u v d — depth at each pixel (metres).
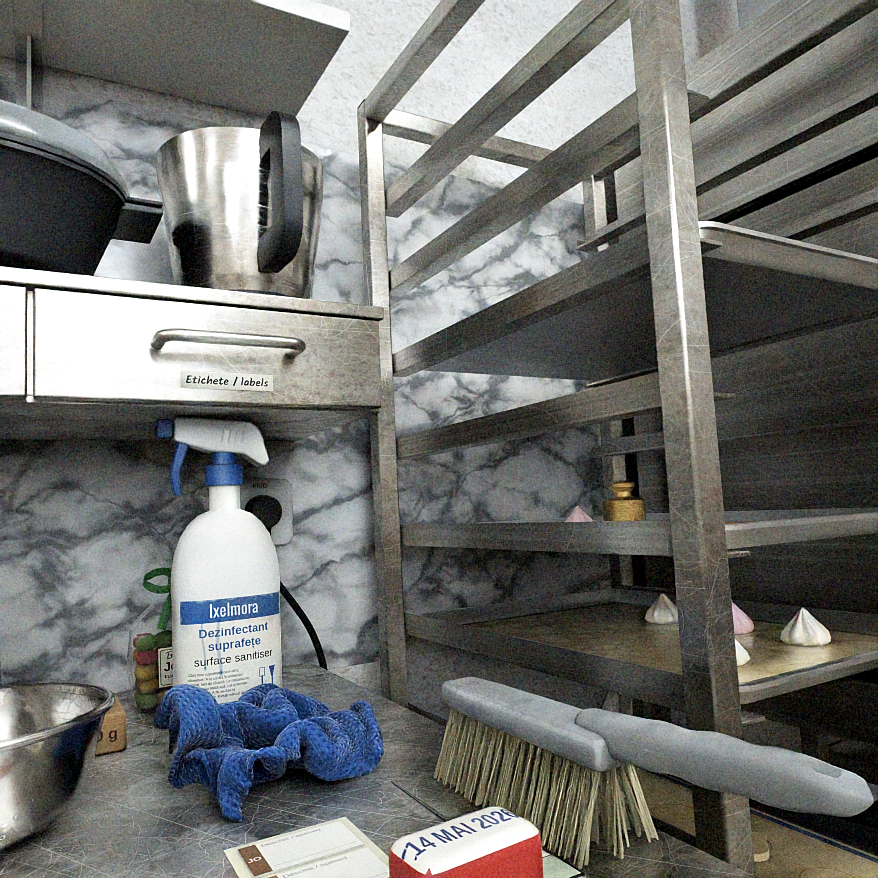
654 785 0.863
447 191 1.044
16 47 0.752
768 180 0.891
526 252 1.106
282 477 0.877
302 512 0.884
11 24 0.723
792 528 0.513
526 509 1.054
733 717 0.434
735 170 0.832
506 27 1.137
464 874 0.214
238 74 0.823
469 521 1.003
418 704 0.937
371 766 0.481
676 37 0.476
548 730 0.376
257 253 0.692
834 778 0.254
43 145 0.551
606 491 1.044
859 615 0.706
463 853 0.218
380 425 0.853
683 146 0.468
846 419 0.733
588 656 0.563
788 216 0.867
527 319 0.649
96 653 0.756
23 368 0.513
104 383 0.539
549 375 0.954
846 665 0.513
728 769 0.285
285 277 0.710
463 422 0.729
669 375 0.459
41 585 0.738
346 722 0.515
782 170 0.875
